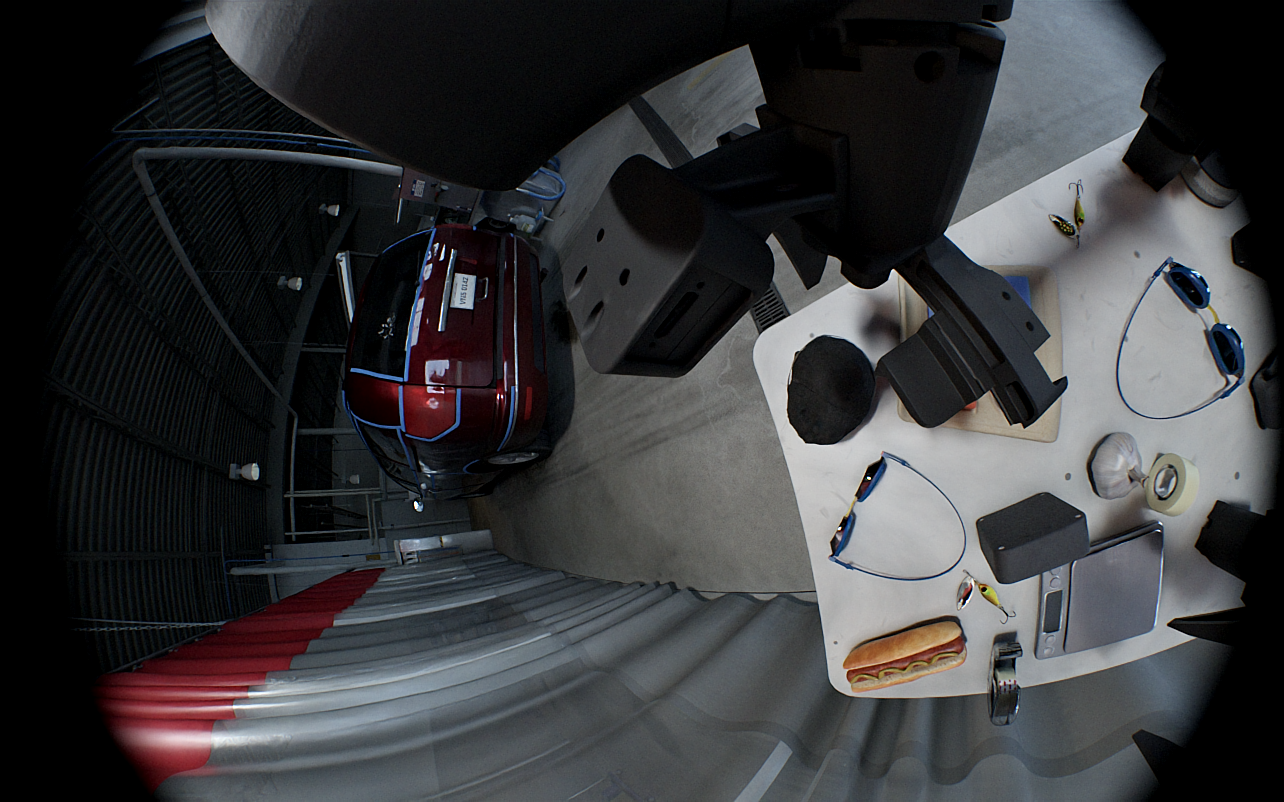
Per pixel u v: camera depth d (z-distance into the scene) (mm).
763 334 377
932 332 62
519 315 1773
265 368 3415
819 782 661
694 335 69
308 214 3696
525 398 1700
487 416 1568
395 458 1791
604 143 2122
